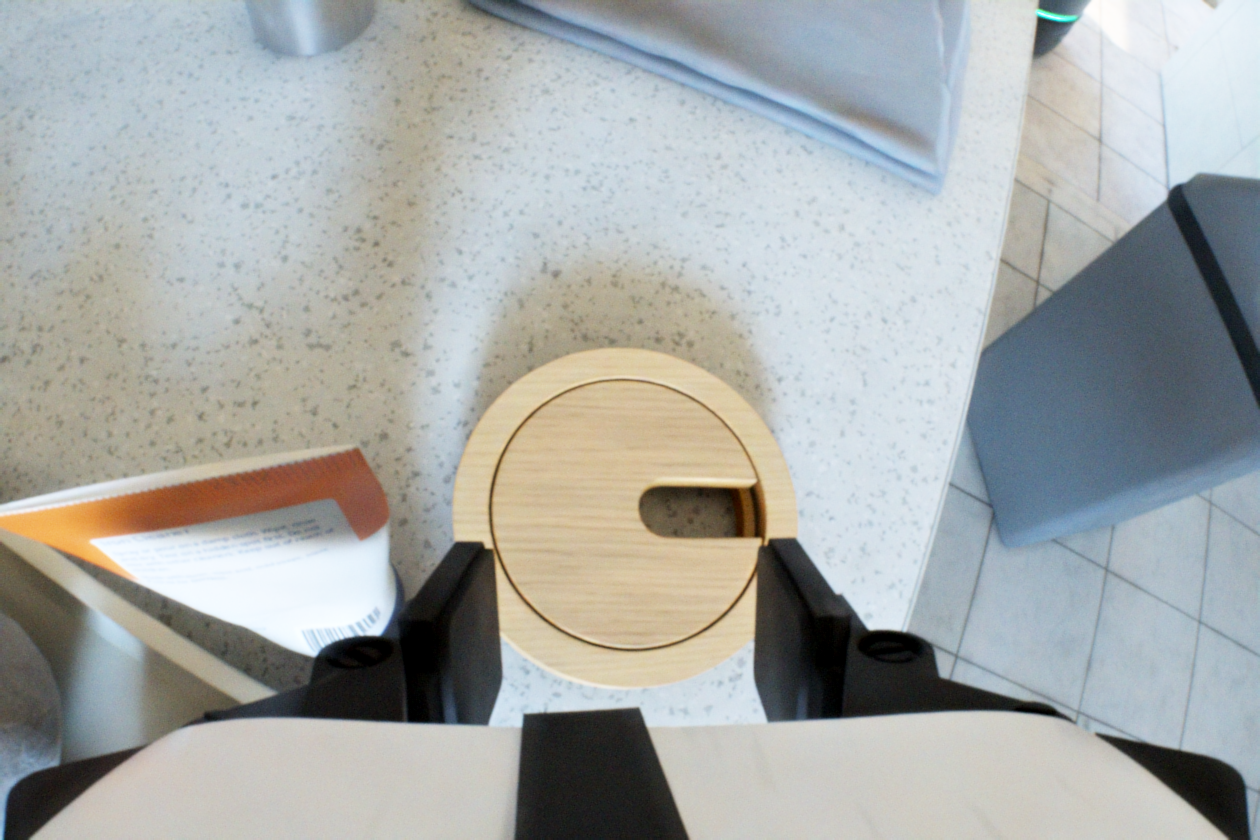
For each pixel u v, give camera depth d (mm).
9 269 207
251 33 265
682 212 267
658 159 275
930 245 286
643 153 275
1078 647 1209
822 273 269
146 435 198
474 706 112
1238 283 738
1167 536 1345
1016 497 1199
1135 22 2219
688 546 200
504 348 232
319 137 251
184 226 227
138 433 198
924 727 61
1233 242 737
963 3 363
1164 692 1206
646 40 283
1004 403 1215
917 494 241
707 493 227
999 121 331
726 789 52
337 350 221
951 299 277
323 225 237
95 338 205
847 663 89
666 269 256
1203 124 1723
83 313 207
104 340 206
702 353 245
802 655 100
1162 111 1995
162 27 259
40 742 130
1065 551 1280
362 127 256
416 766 55
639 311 247
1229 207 735
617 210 262
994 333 1444
